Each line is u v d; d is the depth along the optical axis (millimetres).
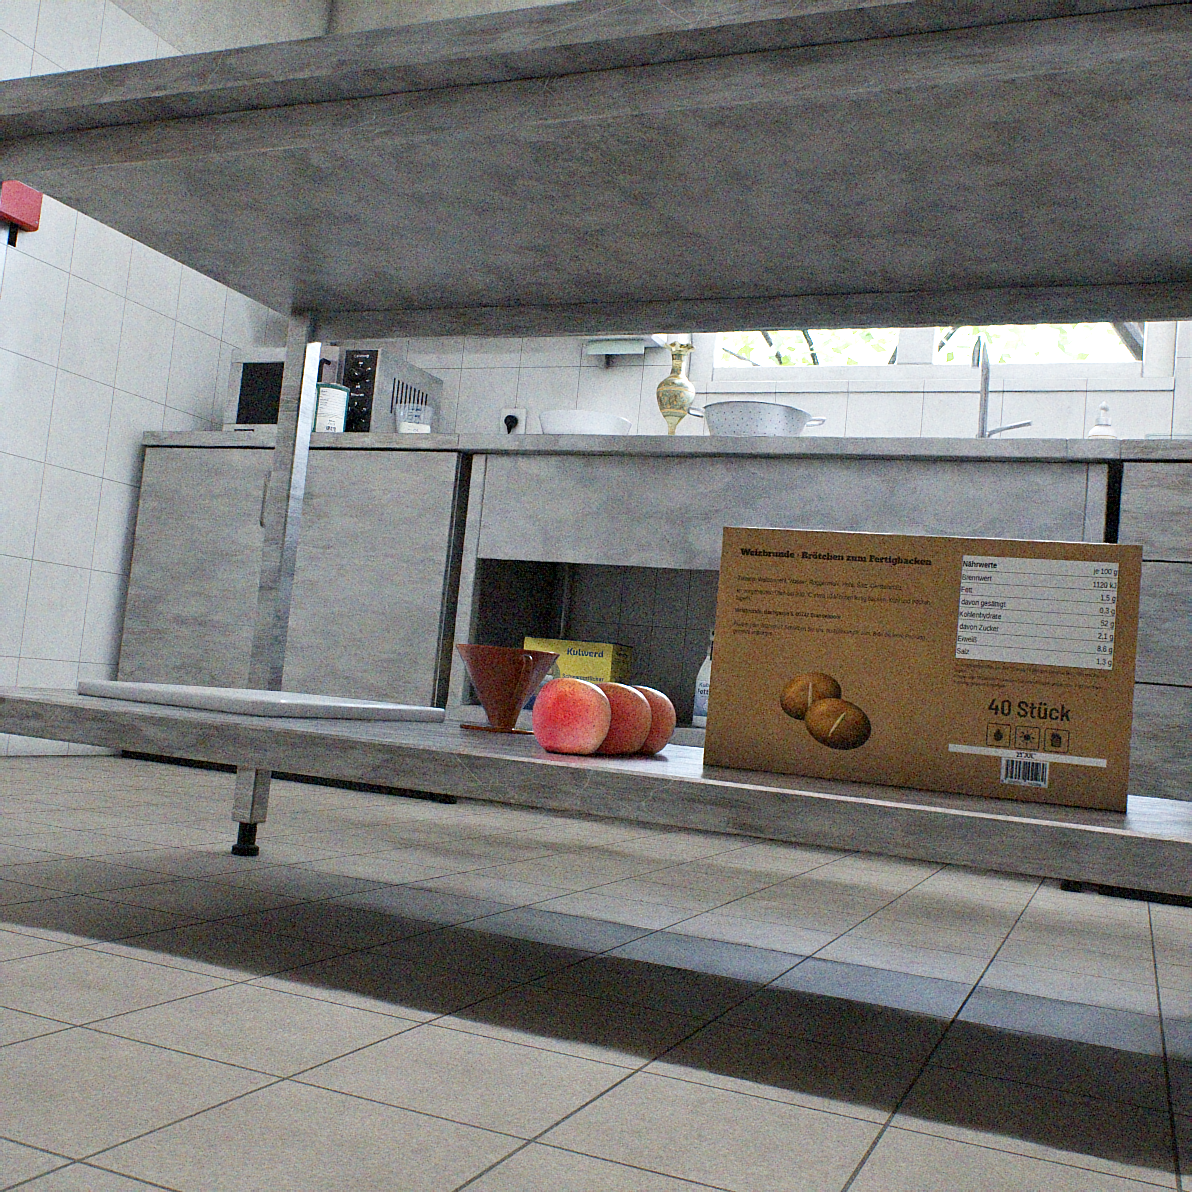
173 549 3436
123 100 1308
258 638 1983
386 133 1231
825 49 1065
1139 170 1246
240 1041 1007
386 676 3133
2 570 3156
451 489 3119
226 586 3354
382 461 3206
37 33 3161
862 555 1230
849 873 2457
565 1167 807
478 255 1681
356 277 1825
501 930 1560
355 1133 831
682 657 3525
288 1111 860
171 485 3463
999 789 1165
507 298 1856
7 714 1324
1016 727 1166
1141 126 1157
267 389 3782
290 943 1376
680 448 2883
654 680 3549
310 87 1238
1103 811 1114
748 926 1756
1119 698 1139
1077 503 2582
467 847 2302
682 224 1502
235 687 3306
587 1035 1122
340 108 1256
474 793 1103
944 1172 864
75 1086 869
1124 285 1556
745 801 1009
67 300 3295
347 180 1465
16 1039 958
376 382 3479
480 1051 1042
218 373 3843
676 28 1067
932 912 2052
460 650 1610
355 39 1196
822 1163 858
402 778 1132
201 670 3355
